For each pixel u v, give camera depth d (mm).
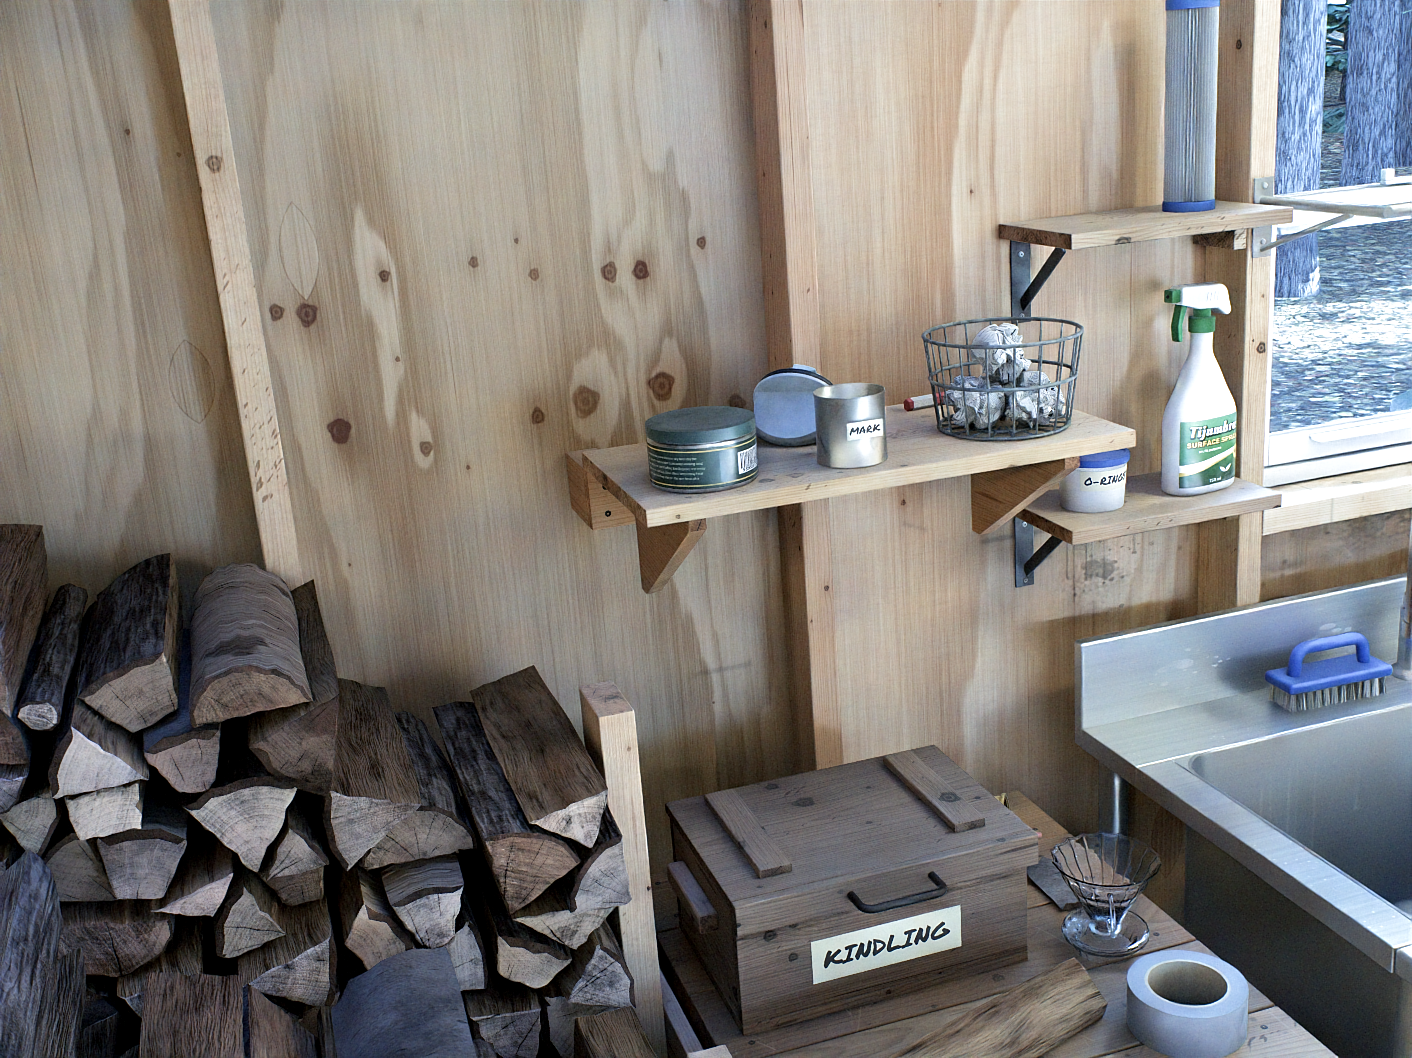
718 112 1737
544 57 1662
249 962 1387
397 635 1783
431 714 1822
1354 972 1607
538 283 1725
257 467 1595
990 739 2083
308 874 1421
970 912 1587
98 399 1613
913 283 1868
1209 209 1838
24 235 1549
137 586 1495
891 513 1943
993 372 1634
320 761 1323
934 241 1862
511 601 1816
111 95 1540
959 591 2005
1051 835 1882
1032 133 1864
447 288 1695
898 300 1868
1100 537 1843
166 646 1325
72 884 1331
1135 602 2097
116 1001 1346
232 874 1342
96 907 1351
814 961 1541
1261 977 1771
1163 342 2001
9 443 1597
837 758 1912
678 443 1479
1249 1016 1508
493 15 1634
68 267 1570
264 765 1308
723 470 1487
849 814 1637
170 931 1344
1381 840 2022
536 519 1798
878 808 1645
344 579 1746
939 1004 1567
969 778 1696
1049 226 1807
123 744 1297
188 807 1327
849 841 1580
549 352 1750
